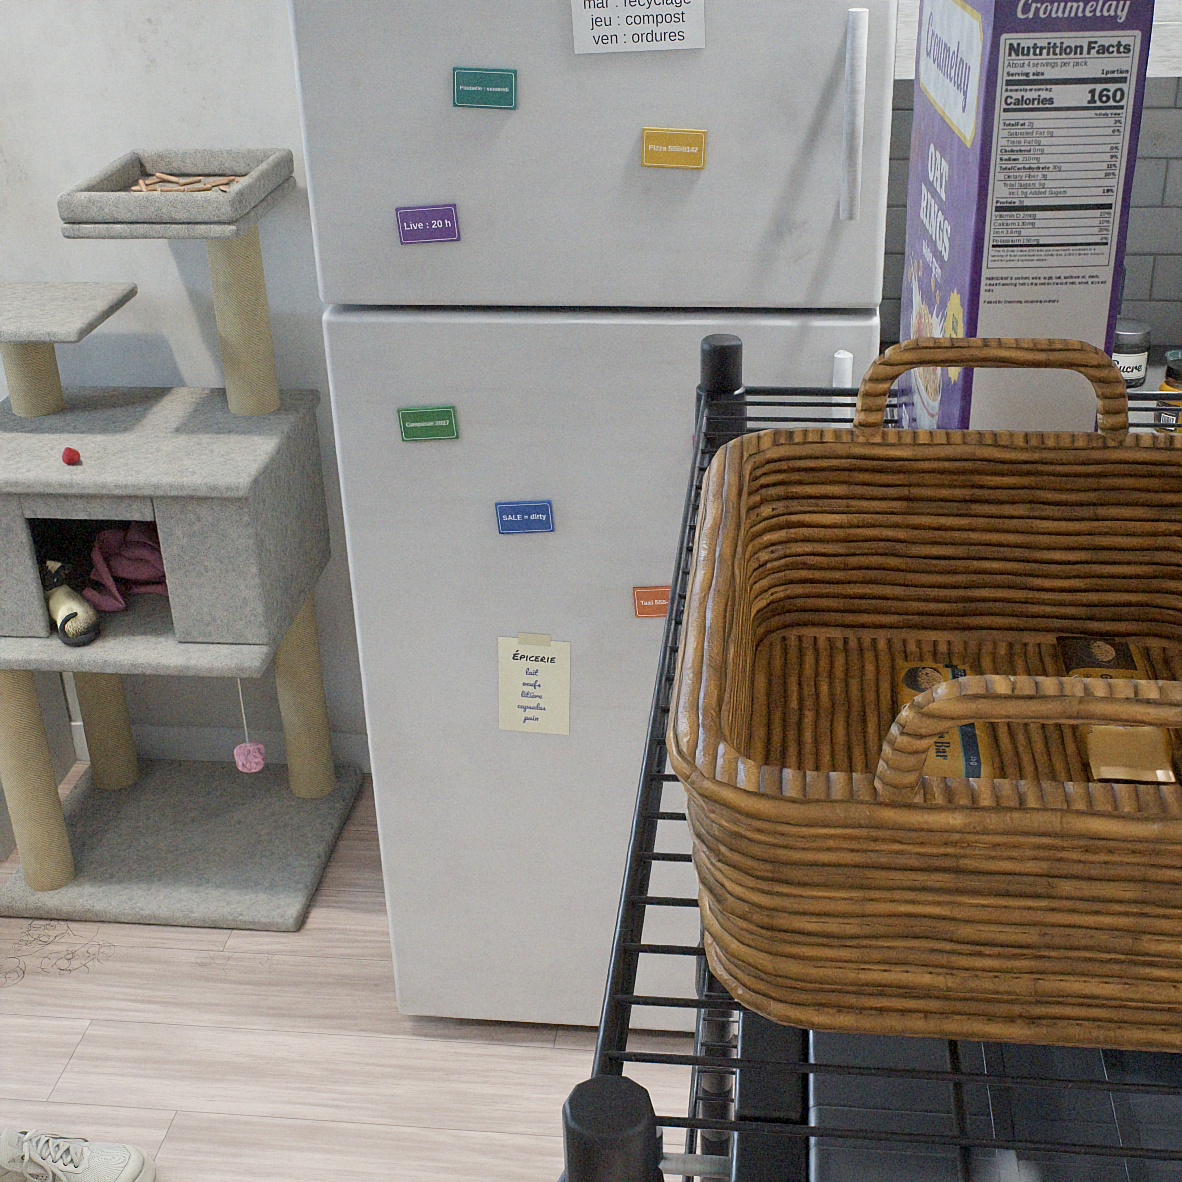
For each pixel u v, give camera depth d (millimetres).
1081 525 665
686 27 1842
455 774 2355
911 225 864
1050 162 683
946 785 439
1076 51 663
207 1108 2474
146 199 2422
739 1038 721
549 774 2335
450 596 2220
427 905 2472
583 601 2199
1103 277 705
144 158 2697
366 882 2958
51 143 2765
